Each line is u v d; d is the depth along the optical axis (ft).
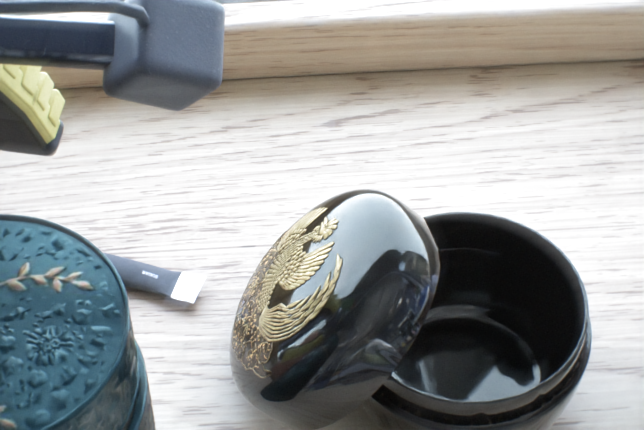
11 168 2.101
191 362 1.910
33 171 2.097
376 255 1.708
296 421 1.753
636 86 2.182
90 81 2.174
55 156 2.113
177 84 1.373
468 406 1.691
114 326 1.448
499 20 2.136
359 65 2.183
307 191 2.072
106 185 2.081
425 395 1.695
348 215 1.774
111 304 1.463
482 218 1.848
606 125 2.138
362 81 2.191
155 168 2.098
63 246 1.504
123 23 1.386
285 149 2.116
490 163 2.098
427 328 1.923
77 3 1.337
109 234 2.031
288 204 2.058
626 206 2.051
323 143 2.122
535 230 2.028
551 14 2.135
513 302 1.913
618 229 2.028
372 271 1.698
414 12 2.131
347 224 1.761
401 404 1.728
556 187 2.072
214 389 1.886
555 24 2.147
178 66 1.362
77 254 1.499
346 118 2.149
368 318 1.681
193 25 1.378
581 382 1.886
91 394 1.399
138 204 2.061
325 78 2.195
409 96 2.173
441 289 1.926
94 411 1.412
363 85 2.187
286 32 2.130
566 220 2.038
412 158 2.105
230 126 2.143
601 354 1.911
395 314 1.691
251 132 2.135
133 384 1.482
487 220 1.849
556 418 1.772
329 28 2.129
